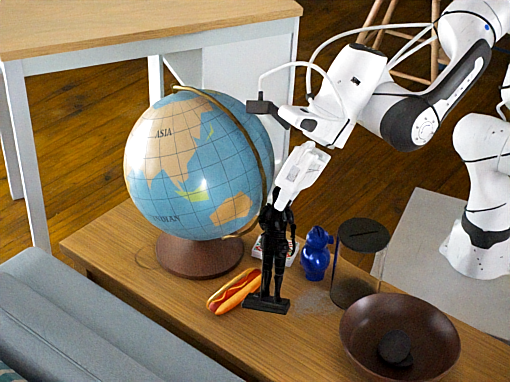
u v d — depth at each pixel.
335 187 3.170
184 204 1.379
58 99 3.651
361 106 1.314
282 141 2.718
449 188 3.198
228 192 1.381
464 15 1.368
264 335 1.450
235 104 1.440
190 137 1.363
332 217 3.007
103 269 1.579
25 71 2.147
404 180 3.231
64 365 1.329
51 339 1.351
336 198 3.109
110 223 1.699
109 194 3.067
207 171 1.359
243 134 1.382
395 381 1.285
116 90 3.744
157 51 2.288
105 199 3.039
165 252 1.603
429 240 1.949
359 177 3.235
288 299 1.395
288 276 1.585
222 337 1.442
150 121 1.409
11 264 1.570
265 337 1.446
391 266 1.863
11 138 2.853
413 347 1.431
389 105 1.302
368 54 1.284
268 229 1.352
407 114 1.274
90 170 3.194
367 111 1.341
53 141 3.358
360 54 1.284
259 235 1.688
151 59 2.879
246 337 1.444
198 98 1.418
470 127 1.691
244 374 1.476
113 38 2.192
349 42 4.290
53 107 3.590
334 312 1.507
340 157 3.351
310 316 1.495
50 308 1.421
